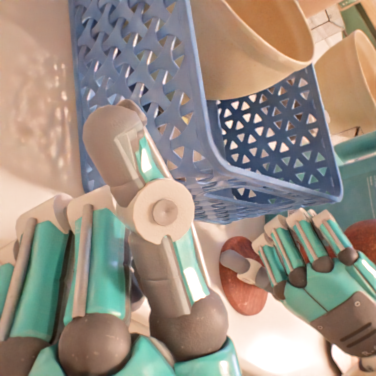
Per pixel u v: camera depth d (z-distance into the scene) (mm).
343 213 468
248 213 420
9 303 83
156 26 307
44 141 322
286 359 484
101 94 336
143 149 79
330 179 424
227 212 406
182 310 82
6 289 97
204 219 430
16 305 83
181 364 81
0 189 286
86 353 71
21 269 88
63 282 90
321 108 438
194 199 342
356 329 249
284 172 451
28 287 86
